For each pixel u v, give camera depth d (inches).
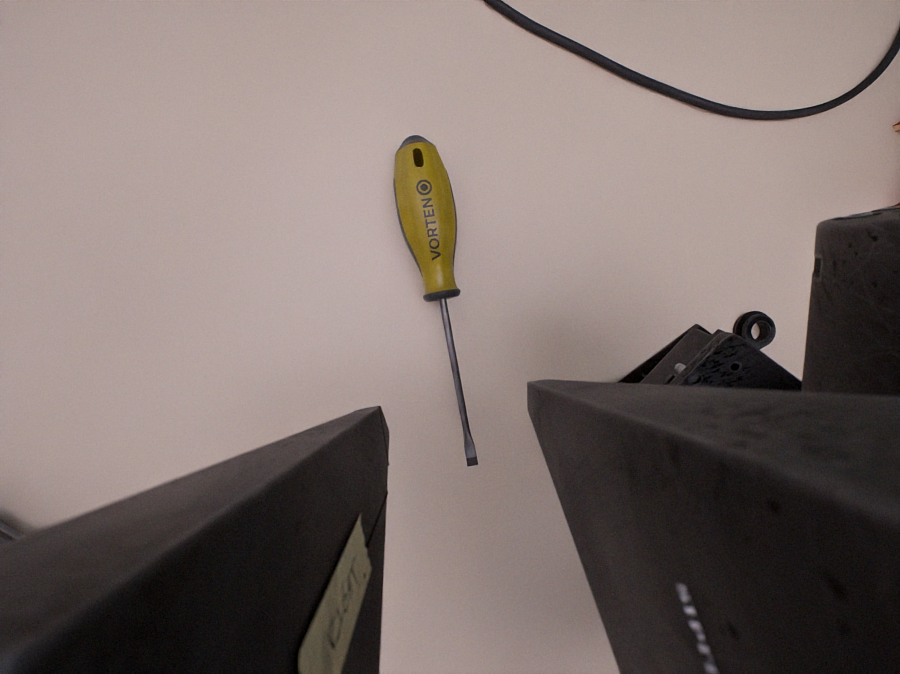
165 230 10.41
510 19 10.51
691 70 10.90
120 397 10.68
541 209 10.95
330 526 2.24
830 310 3.05
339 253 10.72
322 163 10.51
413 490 11.37
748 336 11.26
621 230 11.13
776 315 11.61
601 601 2.69
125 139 10.18
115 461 10.80
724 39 10.89
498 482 11.50
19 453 10.63
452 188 10.77
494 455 11.43
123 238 10.36
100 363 10.58
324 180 10.55
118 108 10.11
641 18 10.71
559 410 2.99
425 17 10.38
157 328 10.59
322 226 10.64
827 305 3.08
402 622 11.66
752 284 11.49
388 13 10.32
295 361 10.88
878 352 2.70
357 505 2.81
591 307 11.26
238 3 10.08
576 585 11.90
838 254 2.92
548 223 11.00
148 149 10.23
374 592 2.88
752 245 11.40
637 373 9.39
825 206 11.44
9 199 10.12
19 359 10.44
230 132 10.31
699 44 10.86
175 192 10.35
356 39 10.32
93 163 10.18
